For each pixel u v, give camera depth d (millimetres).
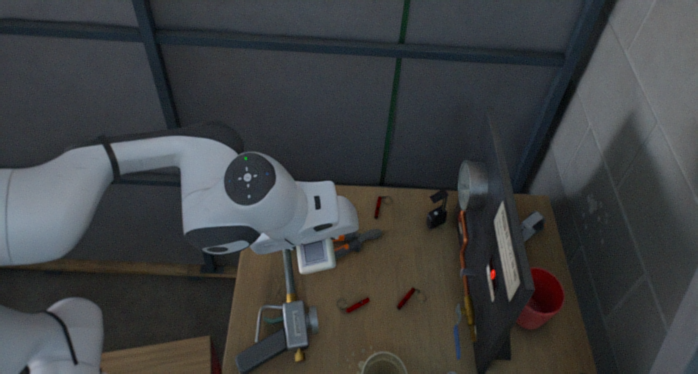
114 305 2059
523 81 1449
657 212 1056
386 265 1240
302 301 1107
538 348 1141
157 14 1303
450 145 1632
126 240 2016
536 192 1683
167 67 1421
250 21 1316
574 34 1315
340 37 1349
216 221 705
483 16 1303
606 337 1230
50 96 1497
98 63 1412
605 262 1247
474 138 1609
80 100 1507
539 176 1663
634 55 1158
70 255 2094
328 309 1164
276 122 1565
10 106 1525
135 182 1715
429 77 1441
